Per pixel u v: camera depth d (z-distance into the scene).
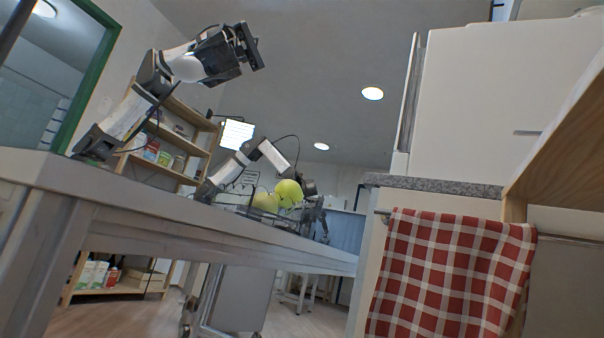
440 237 0.499
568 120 0.264
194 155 3.019
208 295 1.509
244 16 2.447
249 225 0.452
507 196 0.489
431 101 0.734
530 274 0.497
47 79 4.124
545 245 0.502
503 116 0.662
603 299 0.455
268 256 0.543
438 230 0.503
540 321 0.474
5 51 0.461
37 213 0.229
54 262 0.242
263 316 2.102
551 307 0.474
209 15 2.529
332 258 0.785
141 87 0.906
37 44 3.739
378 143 4.262
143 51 2.537
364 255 0.606
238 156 1.346
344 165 5.617
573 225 0.496
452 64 0.744
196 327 1.490
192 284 1.897
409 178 0.619
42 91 4.204
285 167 1.275
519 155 0.626
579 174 0.358
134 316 2.068
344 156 5.139
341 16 2.218
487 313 0.439
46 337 1.475
